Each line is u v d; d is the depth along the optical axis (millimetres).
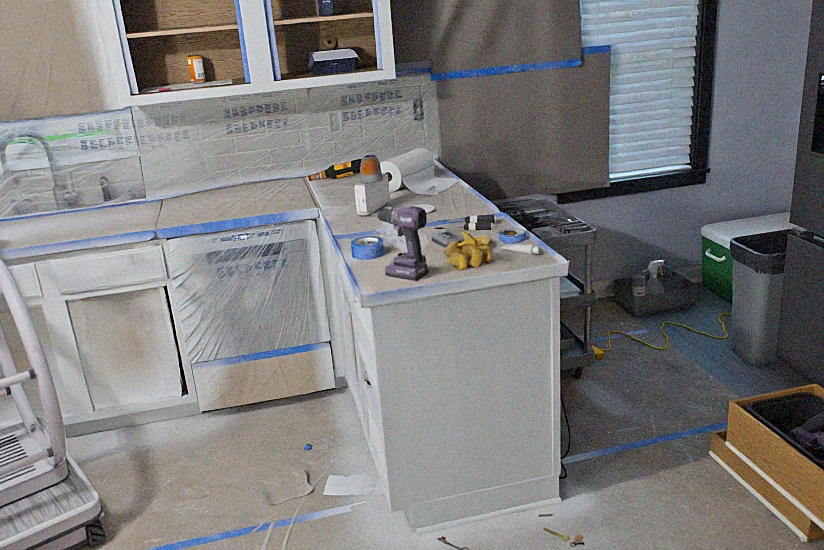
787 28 4166
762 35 4146
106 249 3142
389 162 3385
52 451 2599
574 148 4090
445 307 2422
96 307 3249
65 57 3387
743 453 2756
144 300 3289
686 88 4191
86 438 3425
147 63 3504
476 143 3971
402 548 2612
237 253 3240
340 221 3062
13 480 2684
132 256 3154
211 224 3171
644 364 3671
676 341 3867
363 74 3436
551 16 3817
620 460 2980
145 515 2883
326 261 3371
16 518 2611
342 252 2704
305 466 3100
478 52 3793
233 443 3298
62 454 2632
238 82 3445
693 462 2934
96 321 3282
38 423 3002
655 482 2839
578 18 3859
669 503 2724
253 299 3334
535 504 2749
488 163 4032
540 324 2521
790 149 4421
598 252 4362
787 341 3375
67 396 3310
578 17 3858
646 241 4409
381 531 2699
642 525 2629
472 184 4044
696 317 4105
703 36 4056
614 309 4276
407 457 2576
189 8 3467
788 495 2543
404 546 2620
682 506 2704
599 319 4171
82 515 2646
